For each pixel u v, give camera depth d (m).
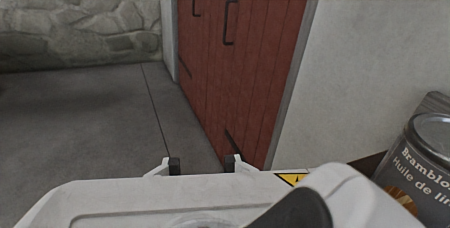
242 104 1.109
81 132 1.662
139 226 0.131
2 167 1.377
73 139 1.601
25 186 1.291
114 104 1.959
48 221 0.128
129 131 1.714
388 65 0.435
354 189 0.056
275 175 0.175
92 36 2.295
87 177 1.370
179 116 1.906
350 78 0.513
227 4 0.980
